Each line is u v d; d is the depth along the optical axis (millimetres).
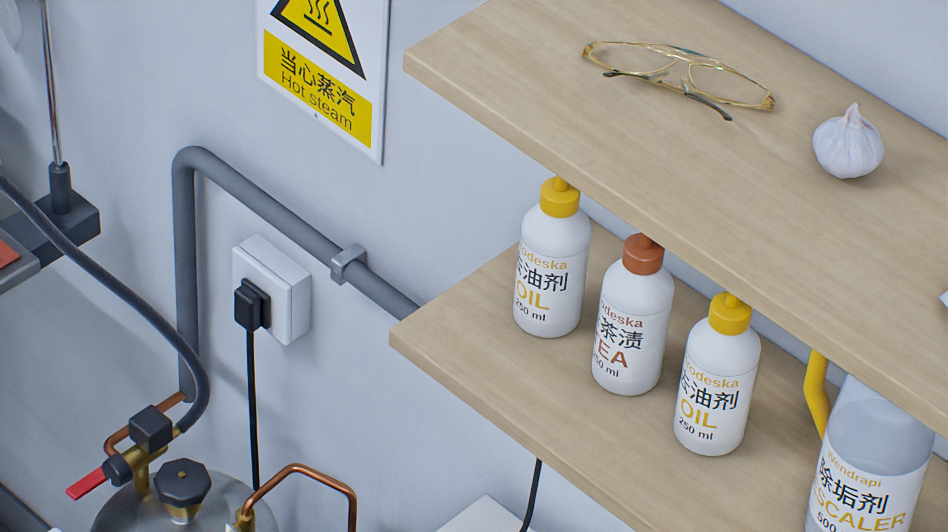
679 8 1889
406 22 2211
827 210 1731
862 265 1692
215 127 2542
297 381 2680
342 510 2750
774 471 1950
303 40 2337
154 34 2539
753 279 1675
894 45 1791
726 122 1794
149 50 2563
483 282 2085
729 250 1695
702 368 1893
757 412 1996
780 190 1743
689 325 2063
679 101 1808
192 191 2603
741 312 1871
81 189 2826
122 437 2765
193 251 2663
